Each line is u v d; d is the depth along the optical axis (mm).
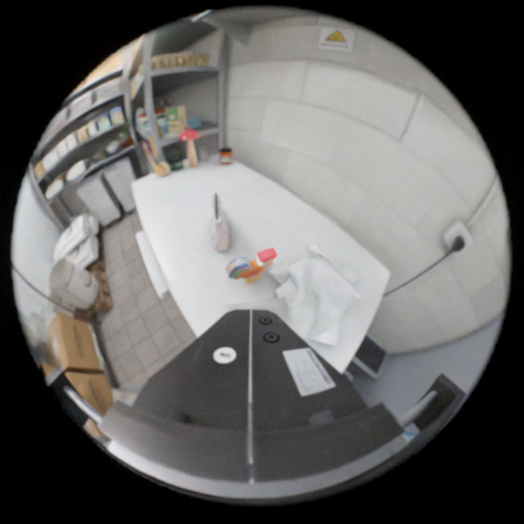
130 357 746
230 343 57
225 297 311
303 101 383
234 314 82
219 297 309
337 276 288
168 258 346
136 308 973
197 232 405
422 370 346
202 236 398
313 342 275
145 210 438
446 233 250
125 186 1241
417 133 197
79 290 622
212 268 347
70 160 707
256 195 540
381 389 487
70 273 550
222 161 664
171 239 380
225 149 626
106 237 1310
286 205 525
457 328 258
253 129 631
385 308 589
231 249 385
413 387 316
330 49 159
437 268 321
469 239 170
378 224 459
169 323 968
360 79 201
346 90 260
